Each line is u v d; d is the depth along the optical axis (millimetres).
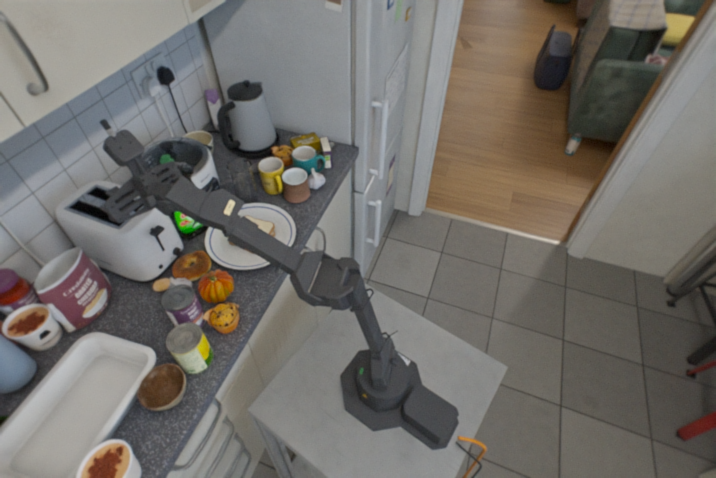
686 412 1835
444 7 1728
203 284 1082
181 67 1464
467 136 3154
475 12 4655
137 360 994
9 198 1053
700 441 1763
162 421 919
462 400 1057
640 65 2581
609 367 1958
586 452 1725
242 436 1336
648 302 2189
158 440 895
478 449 1727
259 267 1193
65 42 758
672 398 1872
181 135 1550
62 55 759
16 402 954
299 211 1341
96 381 974
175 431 906
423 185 2424
